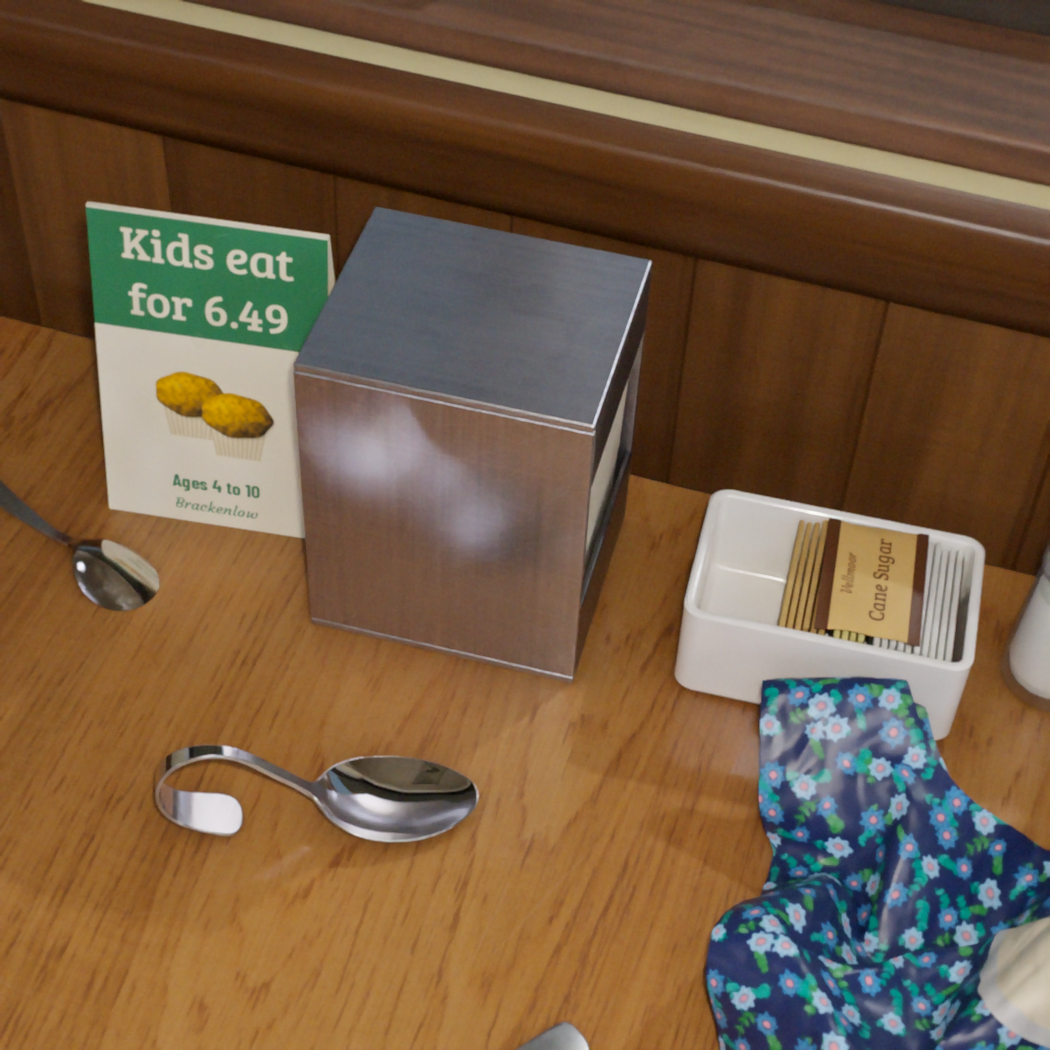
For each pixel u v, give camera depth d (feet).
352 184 2.988
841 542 2.600
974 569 2.587
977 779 2.549
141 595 2.707
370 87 2.796
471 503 2.427
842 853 2.417
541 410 2.291
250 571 2.755
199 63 2.850
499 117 2.757
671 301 2.952
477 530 2.460
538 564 2.476
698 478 3.202
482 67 2.777
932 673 2.481
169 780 2.502
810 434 3.056
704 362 3.019
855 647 2.485
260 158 3.010
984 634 2.722
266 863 2.421
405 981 2.314
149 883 2.395
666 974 2.333
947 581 2.589
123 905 2.373
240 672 2.628
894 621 2.506
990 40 2.694
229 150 2.990
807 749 2.420
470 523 2.454
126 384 2.691
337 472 2.451
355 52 2.829
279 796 2.491
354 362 2.337
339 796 2.461
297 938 2.349
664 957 2.349
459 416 2.322
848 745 2.407
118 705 2.583
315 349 2.351
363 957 2.335
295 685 2.616
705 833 2.475
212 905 2.377
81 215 3.221
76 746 2.534
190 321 2.612
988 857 2.377
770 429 3.075
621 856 2.447
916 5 2.750
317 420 2.392
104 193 3.168
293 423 2.683
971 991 2.135
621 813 2.492
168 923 2.357
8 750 2.526
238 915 2.369
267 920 2.365
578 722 2.590
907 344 2.869
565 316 2.409
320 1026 2.270
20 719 2.561
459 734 2.569
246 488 2.764
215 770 2.516
